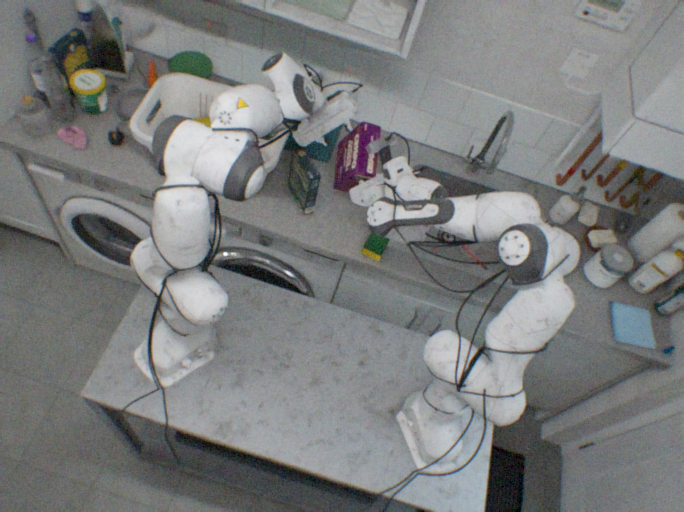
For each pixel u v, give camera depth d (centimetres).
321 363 147.6
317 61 182.8
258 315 151.8
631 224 197.8
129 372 136.6
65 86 164.6
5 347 218.9
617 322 170.7
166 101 170.3
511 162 196.1
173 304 112.0
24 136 168.9
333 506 195.9
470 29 159.2
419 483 135.0
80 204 189.0
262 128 102.0
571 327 167.9
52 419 207.7
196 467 194.5
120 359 138.0
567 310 100.2
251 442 133.0
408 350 154.5
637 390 183.5
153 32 191.5
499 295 169.4
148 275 112.1
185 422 132.6
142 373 137.1
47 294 234.5
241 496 205.5
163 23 187.0
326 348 150.2
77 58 175.5
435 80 176.2
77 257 236.8
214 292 111.9
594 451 213.5
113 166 168.9
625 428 198.7
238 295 154.0
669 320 178.9
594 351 180.5
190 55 189.4
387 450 138.0
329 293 199.8
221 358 143.1
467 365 112.8
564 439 232.9
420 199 130.2
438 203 117.8
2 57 159.8
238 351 145.0
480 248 200.0
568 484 224.0
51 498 193.3
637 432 191.2
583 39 152.2
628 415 196.3
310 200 166.2
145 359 136.0
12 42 161.8
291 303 155.8
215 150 93.0
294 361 146.4
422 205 120.5
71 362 220.7
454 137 193.8
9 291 232.0
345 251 167.7
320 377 145.3
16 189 205.5
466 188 197.4
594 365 188.3
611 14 141.3
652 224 178.9
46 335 224.8
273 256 188.7
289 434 135.7
